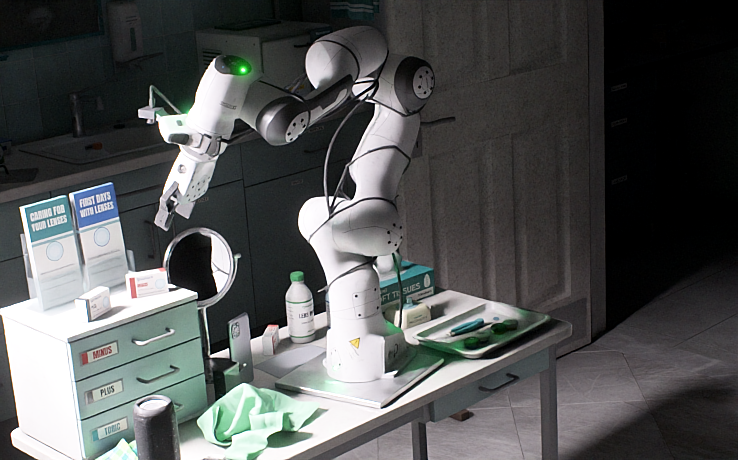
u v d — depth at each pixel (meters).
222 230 4.898
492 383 2.999
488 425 4.379
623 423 4.332
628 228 5.965
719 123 6.647
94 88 5.071
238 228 4.950
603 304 5.092
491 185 4.460
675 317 5.213
